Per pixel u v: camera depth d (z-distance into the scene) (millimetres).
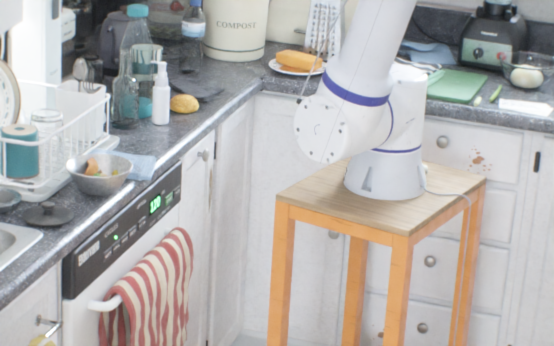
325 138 3111
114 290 2886
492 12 3926
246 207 3889
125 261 3028
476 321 3820
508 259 3750
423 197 3323
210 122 3399
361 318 3803
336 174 3436
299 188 3333
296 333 4006
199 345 3684
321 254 3906
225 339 3898
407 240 3135
